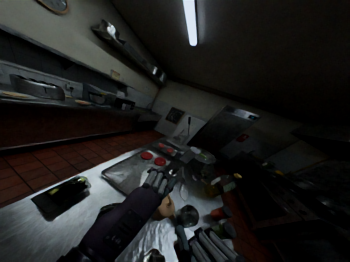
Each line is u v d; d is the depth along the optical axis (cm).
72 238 22.0
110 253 9.5
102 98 126.4
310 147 172.9
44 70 96.6
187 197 44.9
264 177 138.2
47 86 85.5
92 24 100.8
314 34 61.6
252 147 238.2
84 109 107.9
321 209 81.6
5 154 89.4
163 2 79.3
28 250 18.7
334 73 80.8
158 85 263.2
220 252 11.8
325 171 135.3
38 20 77.7
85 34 101.7
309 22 57.3
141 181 43.3
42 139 98.5
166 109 297.1
